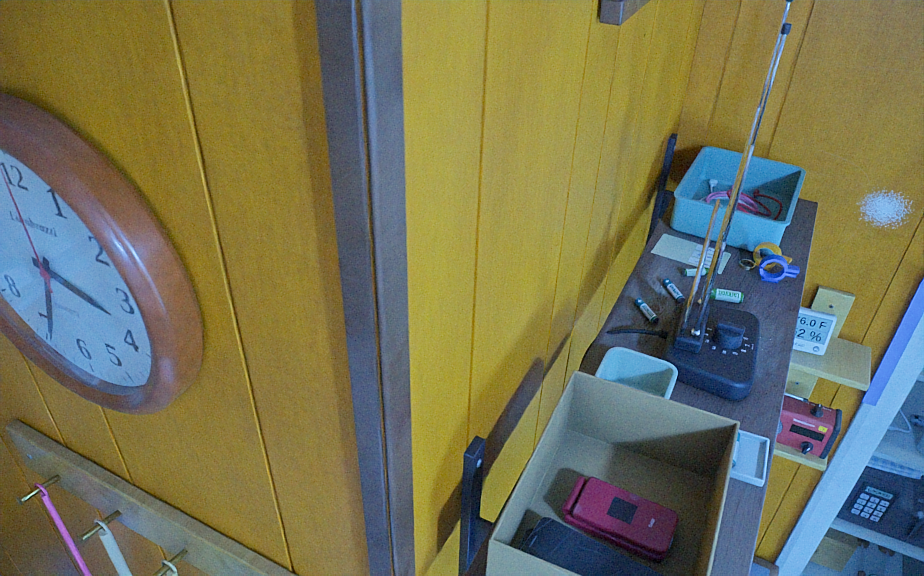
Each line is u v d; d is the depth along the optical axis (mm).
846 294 1183
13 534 1068
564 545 578
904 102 997
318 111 313
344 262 351
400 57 298
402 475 453
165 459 611
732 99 1110
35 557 1080
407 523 491
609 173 783
